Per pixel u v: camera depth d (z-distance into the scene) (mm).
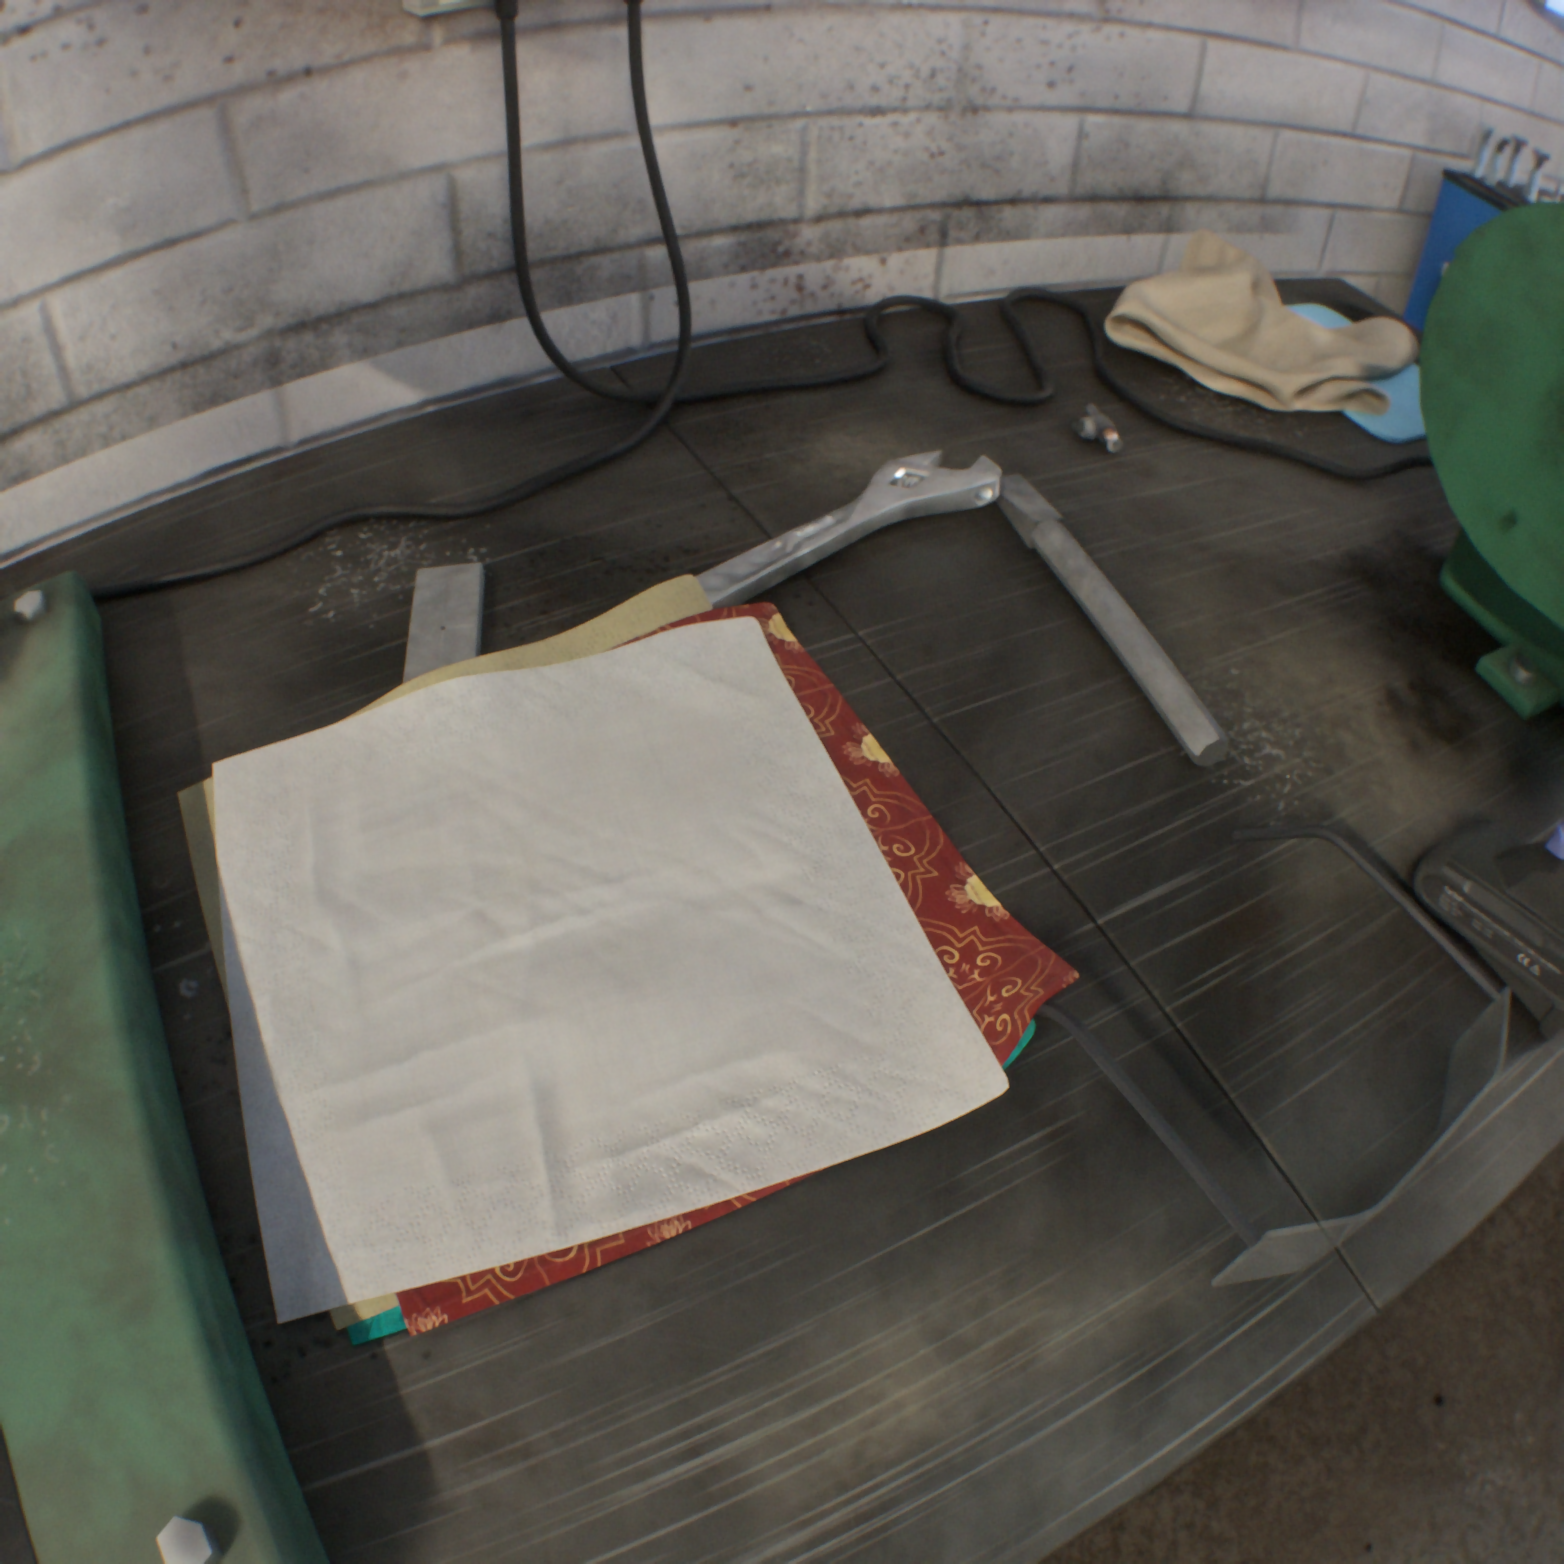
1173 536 551
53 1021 324
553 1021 372
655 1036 369
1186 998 385
